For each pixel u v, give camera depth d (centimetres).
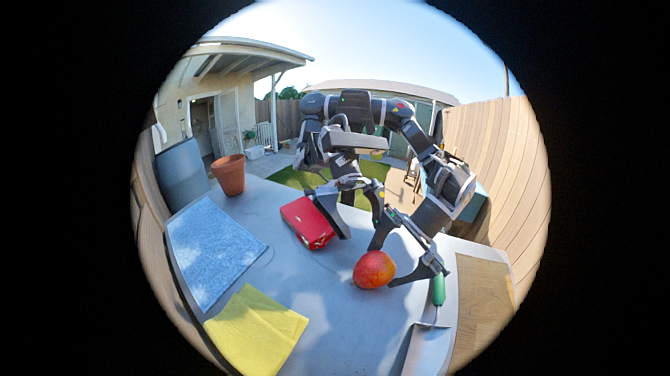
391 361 11.4
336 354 13.2
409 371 8.3
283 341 13.4
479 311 14.2
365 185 29.3
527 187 33.7
